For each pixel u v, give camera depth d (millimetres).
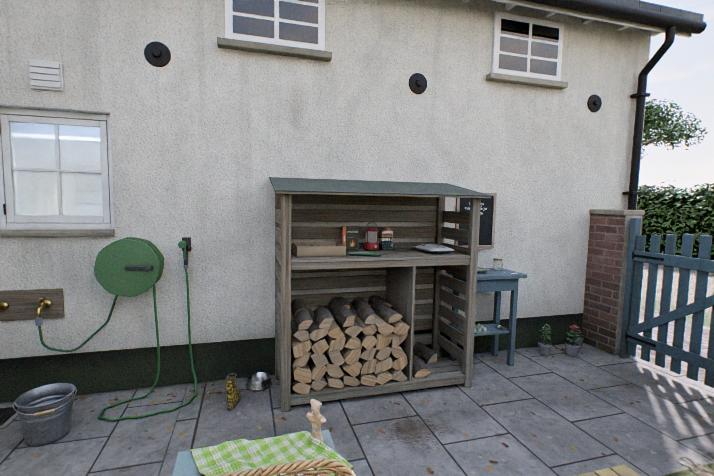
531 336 3588
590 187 3619
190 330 2682
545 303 3598
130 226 2578
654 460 2014
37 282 2460
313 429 1132
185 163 2636
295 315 2605
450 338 3347
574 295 3685
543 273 3560
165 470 1875
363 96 2937
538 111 3383
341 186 2552
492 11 3171
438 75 3091
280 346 2442
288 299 2354
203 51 2603
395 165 3060
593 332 3622
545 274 3567
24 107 2399
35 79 2345
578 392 2736
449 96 3135
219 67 2640
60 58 2385
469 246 2700
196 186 2669
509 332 3155
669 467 1961
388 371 2689
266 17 2666
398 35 2969
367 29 2898
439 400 2591
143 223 2598
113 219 2608
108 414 2354
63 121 2480
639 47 3628
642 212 3363
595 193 3642
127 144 2529
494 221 3338
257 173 2773
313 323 2555
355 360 2528
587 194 3617
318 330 2436
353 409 2461
